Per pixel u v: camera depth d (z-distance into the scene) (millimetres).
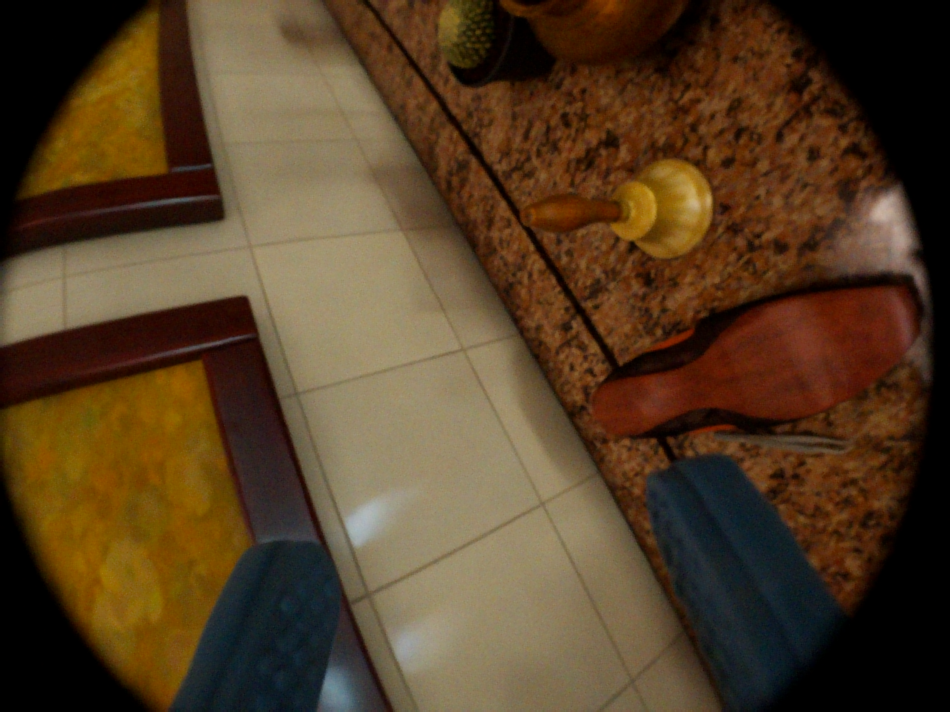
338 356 444
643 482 428
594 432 474
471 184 561
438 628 347
